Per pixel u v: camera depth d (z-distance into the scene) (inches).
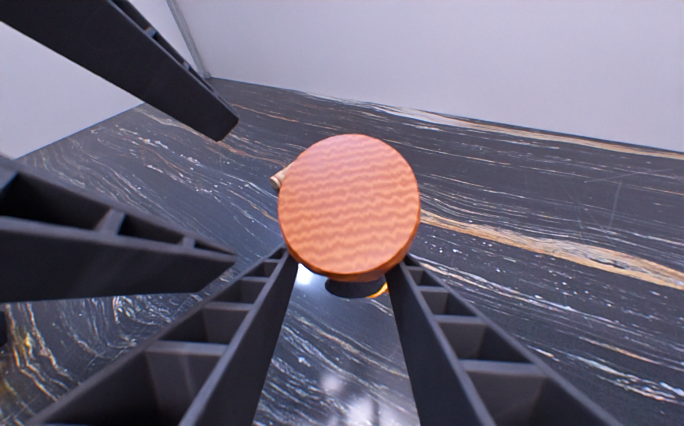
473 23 18.08
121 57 3.06
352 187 3.32
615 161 16.94
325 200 3.28
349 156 3.60
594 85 17.01
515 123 20.99
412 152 19.69
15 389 10.42
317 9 23.04
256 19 27.03
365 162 3.49
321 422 8.85
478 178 16.94
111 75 3.17
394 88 24.31
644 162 16.63
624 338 9.82
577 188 15.53
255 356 2.09
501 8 16.82
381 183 3.27
